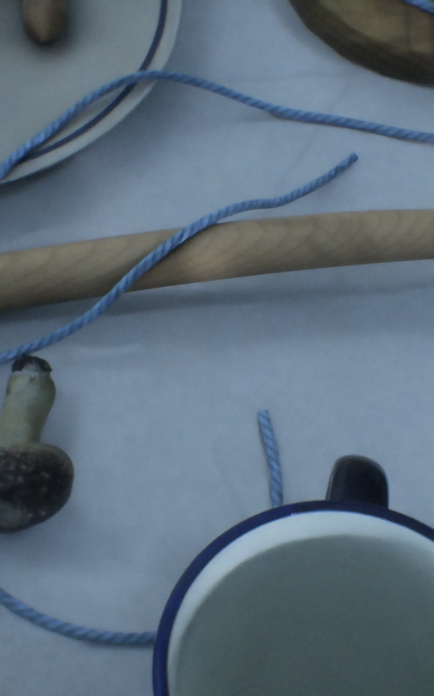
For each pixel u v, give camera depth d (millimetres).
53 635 440
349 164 547
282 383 496
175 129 551
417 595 382
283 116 559
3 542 455
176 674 351
